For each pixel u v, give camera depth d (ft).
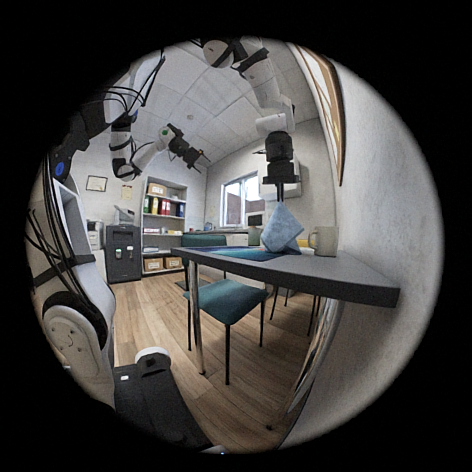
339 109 0.590
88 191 4.262
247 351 2.251
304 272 0.510
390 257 0.349
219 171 9.379
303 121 4.653
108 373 0.360
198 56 1.549
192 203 9.766
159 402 0.676
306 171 5.035
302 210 5.342
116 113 0.502
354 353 0.451
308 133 4.633
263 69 0.387
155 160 7.032
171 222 8.495
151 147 1.378
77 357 0.228
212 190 10.005
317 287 0.436
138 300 3.877
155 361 1.220
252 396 1.219
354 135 0.598
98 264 4.172
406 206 0.215
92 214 4.656
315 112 3.836
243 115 4.854
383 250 0.429
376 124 0.237
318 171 4.654
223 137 6.700
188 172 9.147
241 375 1.648
